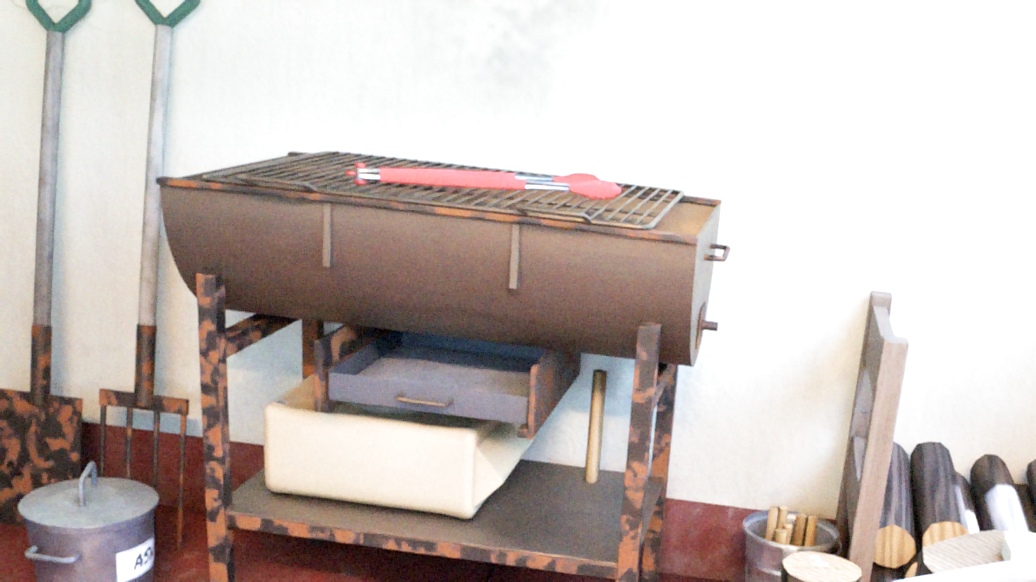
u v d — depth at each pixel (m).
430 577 2.256
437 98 2.098
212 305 1.744
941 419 2.264
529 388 1.979
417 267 1.707
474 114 2.105
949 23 2.006
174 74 2.102
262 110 2.119
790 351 2.232
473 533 1.908
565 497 2.101
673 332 1.756
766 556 2.121
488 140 2.121
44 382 2.163
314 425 1.894
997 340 2.203
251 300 1.812
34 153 2.167
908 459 2.218
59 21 2.036
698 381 2.263
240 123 2.129
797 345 2.227
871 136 2.083
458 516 1.941
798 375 2.248
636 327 1.756
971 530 2.010
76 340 2.299
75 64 2.104
